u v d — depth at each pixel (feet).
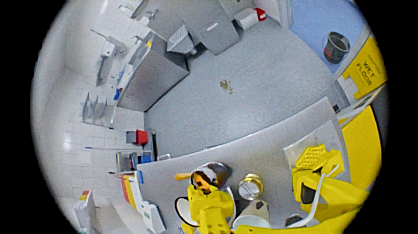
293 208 0.506
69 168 1.681
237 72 4.498
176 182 1.318
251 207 0.591
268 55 3.809
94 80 4.863
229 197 0.426
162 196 1.434
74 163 2.118
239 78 4.385
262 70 3.866
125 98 5.911
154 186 1.610
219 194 0.432
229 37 4.352
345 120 0.870
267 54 3.841
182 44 4.502
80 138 3.056
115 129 5.151
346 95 1.553
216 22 3.510
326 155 0.408
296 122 0.736
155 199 1.537
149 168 1.792
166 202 1.352
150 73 5.015
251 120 3.749
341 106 1.829
